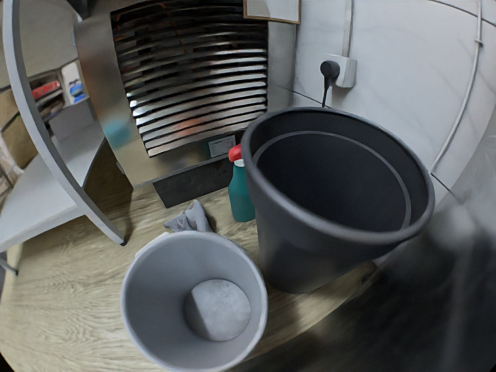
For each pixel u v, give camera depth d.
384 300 0.100
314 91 0.415
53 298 0.212
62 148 0.525
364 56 0.243
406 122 0.223
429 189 0.123
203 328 0.287
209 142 0.467
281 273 0.253
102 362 0.140
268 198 0.129
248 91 0.433
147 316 0.187
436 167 0.188
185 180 0.519
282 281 0.283
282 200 0.121
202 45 0.300
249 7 0.260
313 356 0.085
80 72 1.405
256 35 0.505
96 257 0.384
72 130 0.650
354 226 0.317
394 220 0.181
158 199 0.586
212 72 0.354
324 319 0.191
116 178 0.679
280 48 0.375
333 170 0.330
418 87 0.174
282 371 0.081
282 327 0.291
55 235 0.402
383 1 0.134
